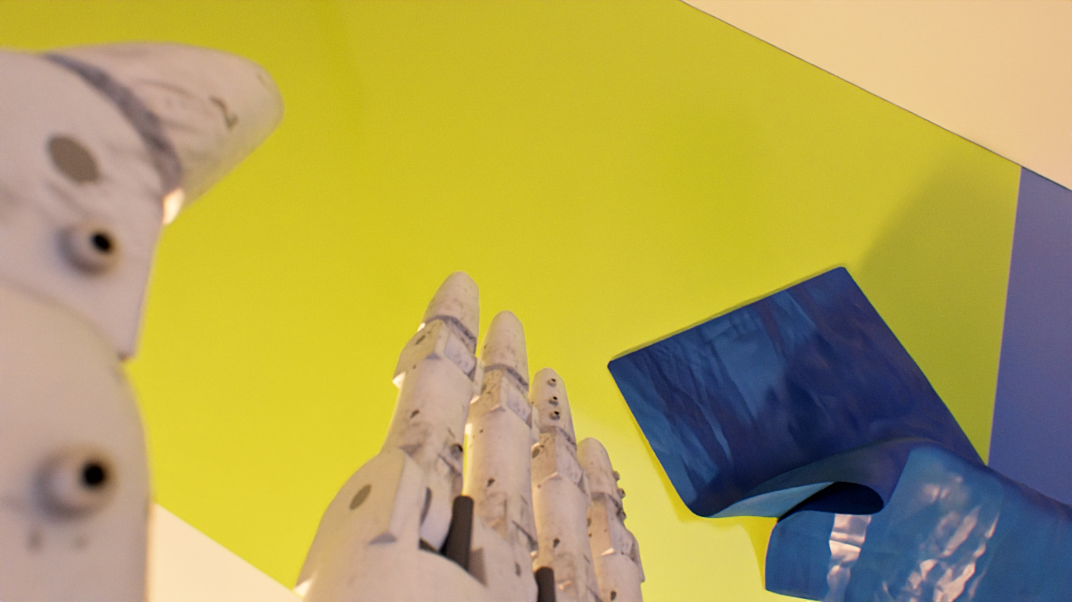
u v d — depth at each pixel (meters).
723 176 0.438
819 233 0.427
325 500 0.293
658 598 0.296
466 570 0.071
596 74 0.468
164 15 0.426
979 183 0.479
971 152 0.496
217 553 0.275
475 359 0.120
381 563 0.062
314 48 0.434
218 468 0.292
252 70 0.055
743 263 0.403
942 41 0.452
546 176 0.411
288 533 0.284
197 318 0.326
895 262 0.425
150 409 0.300
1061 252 0.457
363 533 0.067
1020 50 0.431
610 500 0.140
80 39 0.403
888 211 0.448
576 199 0.406
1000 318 0.416
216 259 0.344
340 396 0.318
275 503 0.289
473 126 0.422
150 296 0.327
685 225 0.411
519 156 0.416
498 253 0.376
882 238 0.434
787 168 0.452
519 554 0.088
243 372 0.316
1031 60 0.433
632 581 0.120
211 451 0.295
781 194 0.439
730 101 0.478
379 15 0.461
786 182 0.445
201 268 0.340
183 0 0.435
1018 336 0.411
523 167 0.412
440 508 0.076
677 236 0.405
